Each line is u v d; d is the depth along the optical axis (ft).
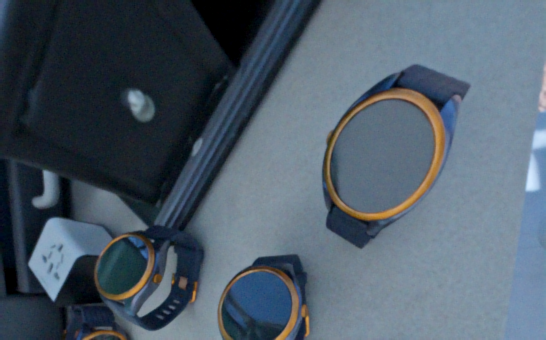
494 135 0.426
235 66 0.511
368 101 0.297
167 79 0.457
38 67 0.340
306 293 0.574
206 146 0.562
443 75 0.313
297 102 0.539
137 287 0.474
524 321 2.297
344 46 0.495
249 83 0.520
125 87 0.421
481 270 0.451
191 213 0.643
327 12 0.500
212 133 0.552
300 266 0.525
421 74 0.305
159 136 0.518
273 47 0.500
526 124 0.410
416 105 0.279
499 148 0.425
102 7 0.343
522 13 0.398
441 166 0.290
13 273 0.936
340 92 0.506
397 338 0.513
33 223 0.734
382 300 0.516
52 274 0.666
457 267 0.464
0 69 0.310
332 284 0.550
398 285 0.503
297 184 0.556
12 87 0.327
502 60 0.413
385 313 0.517
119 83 0.412
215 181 0.631
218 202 0.634
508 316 2.336
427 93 0.290
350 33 0.489
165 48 0.424
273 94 0.556
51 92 0.364
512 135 0.417
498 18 0.409
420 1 0.444
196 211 0.661
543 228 2.126
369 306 0.527
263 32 0.488
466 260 0.458
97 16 0.345
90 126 0.424
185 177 0.587
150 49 0.411
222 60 0.495
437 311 0.482
